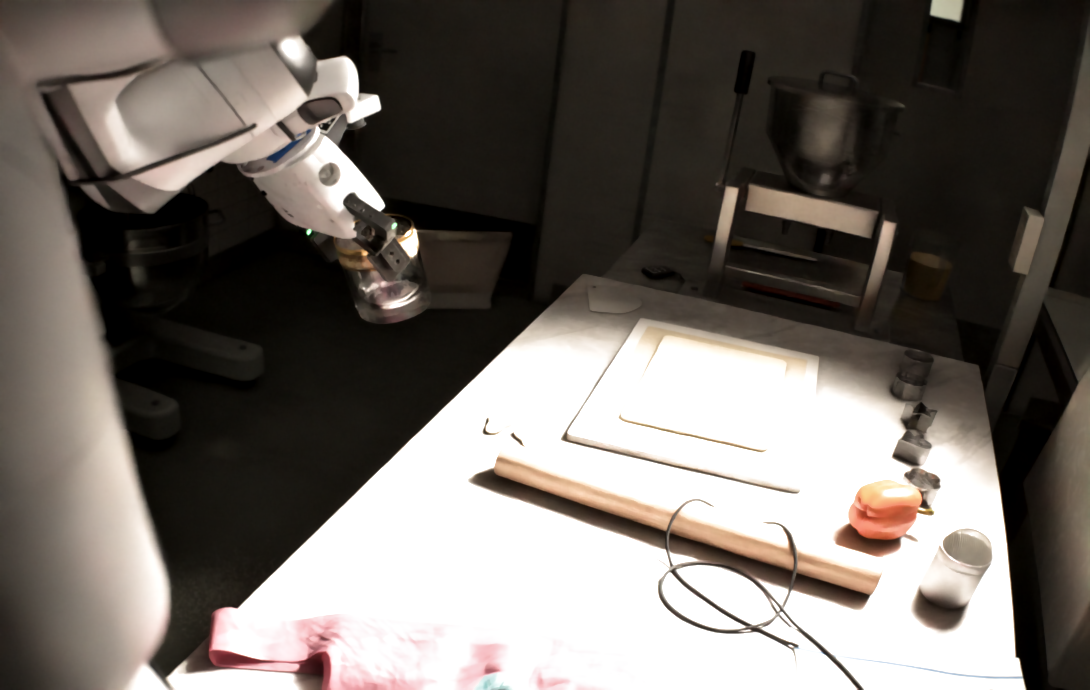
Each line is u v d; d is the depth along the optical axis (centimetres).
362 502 99.3
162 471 234.0
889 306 182.7
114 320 276.3
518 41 326.5
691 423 117.8
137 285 231.2
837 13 268.5
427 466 107.0
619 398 123.7
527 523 98.5
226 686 72.0
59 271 16.3
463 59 337.7
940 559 87.3
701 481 108.6
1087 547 90.7
